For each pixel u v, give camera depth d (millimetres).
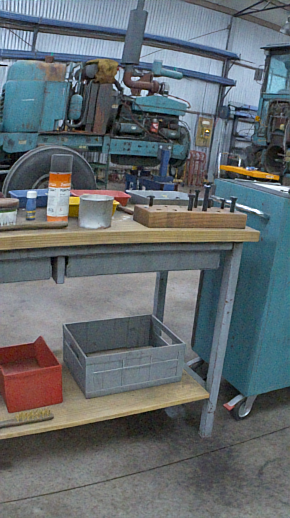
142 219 1305
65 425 1406
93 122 4658
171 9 8621
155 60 4826
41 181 3995
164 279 1973
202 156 11082
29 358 1724
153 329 1908
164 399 1640
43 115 4243
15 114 4052
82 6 7538
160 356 1664
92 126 4738
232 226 1449
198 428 1873
